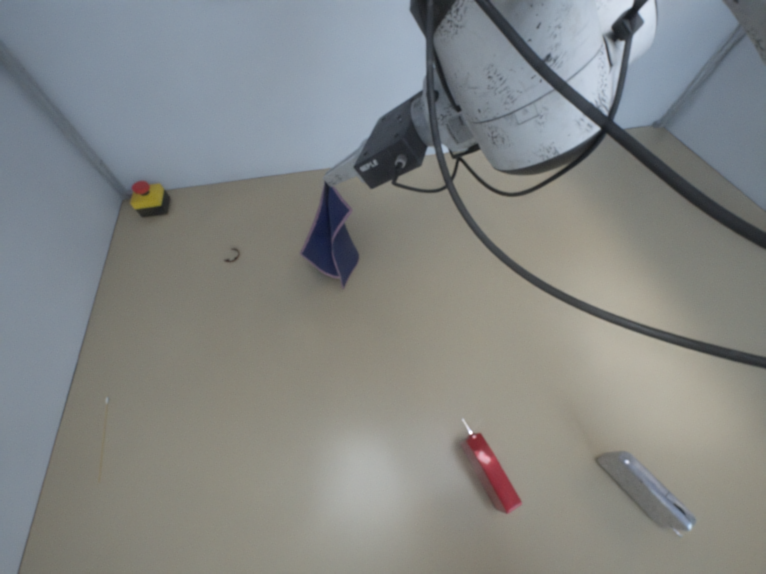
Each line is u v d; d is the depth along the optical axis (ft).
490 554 1.623
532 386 2.074
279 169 3.108
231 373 2.104
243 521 1.687
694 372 2.132
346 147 3.060
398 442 1.893
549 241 2.728
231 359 2.155
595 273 2.555
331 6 2.131
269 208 2.911
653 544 1.649
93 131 2.467
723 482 1.798
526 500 1.746
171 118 2.507
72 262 2.247
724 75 3.053
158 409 1.981
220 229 2.772
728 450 1.884
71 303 2.177
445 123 1.059
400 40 2.388
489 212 2.906
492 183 3.115
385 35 2.340
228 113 2.567
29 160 2.049
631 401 2.029
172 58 2.185
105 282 2.473
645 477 1.613
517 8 0.577
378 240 2.719
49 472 1.798
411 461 1.841
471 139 1.109
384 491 1.763
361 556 1.615
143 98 2.350
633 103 3.347
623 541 1.655
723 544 1.651
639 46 0.770
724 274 2.559
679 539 1.661
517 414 1.982
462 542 1.648
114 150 2.621
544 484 1.786
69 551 1.616
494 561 1.609
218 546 1.631
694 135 3.373
